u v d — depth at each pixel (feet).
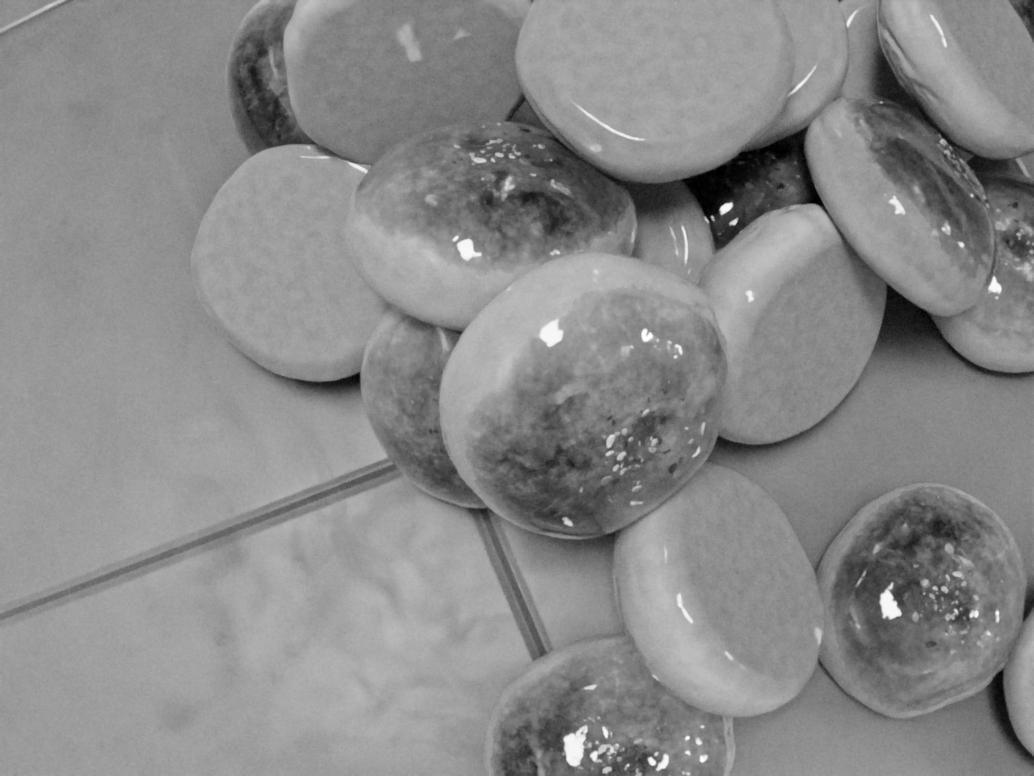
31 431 1.302
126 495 1.280
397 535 1.270
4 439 1.298
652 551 1.037
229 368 1.328
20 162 1.417
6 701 1.198
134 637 1.229
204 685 1.214
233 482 1.286
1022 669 1.084
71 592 1.243
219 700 1.209
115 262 1.370
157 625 1.234
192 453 1.296
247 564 1.258
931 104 1.113
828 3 1.113
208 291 1.219
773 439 1.209
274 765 1.188
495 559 1.263
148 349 1.335
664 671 1.013
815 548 1.266
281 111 1.259
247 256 1.216
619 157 1.012
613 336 0.908
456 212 0.978
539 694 1.111
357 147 1.178
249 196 1.212
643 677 1.107
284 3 1.243
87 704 1.202
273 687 1.216
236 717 1.204
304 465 1.293
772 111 1.021
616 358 0.910
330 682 1.219
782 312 1.098
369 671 1.223
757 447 1.302
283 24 1.236
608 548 1.267
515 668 1.226
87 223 1.387
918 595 1.112
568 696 1.098
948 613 1.107
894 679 1.109
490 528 1.273
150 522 1.271
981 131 1.090
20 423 1.305
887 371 1.330
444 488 1.173
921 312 1.354
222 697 1.211
